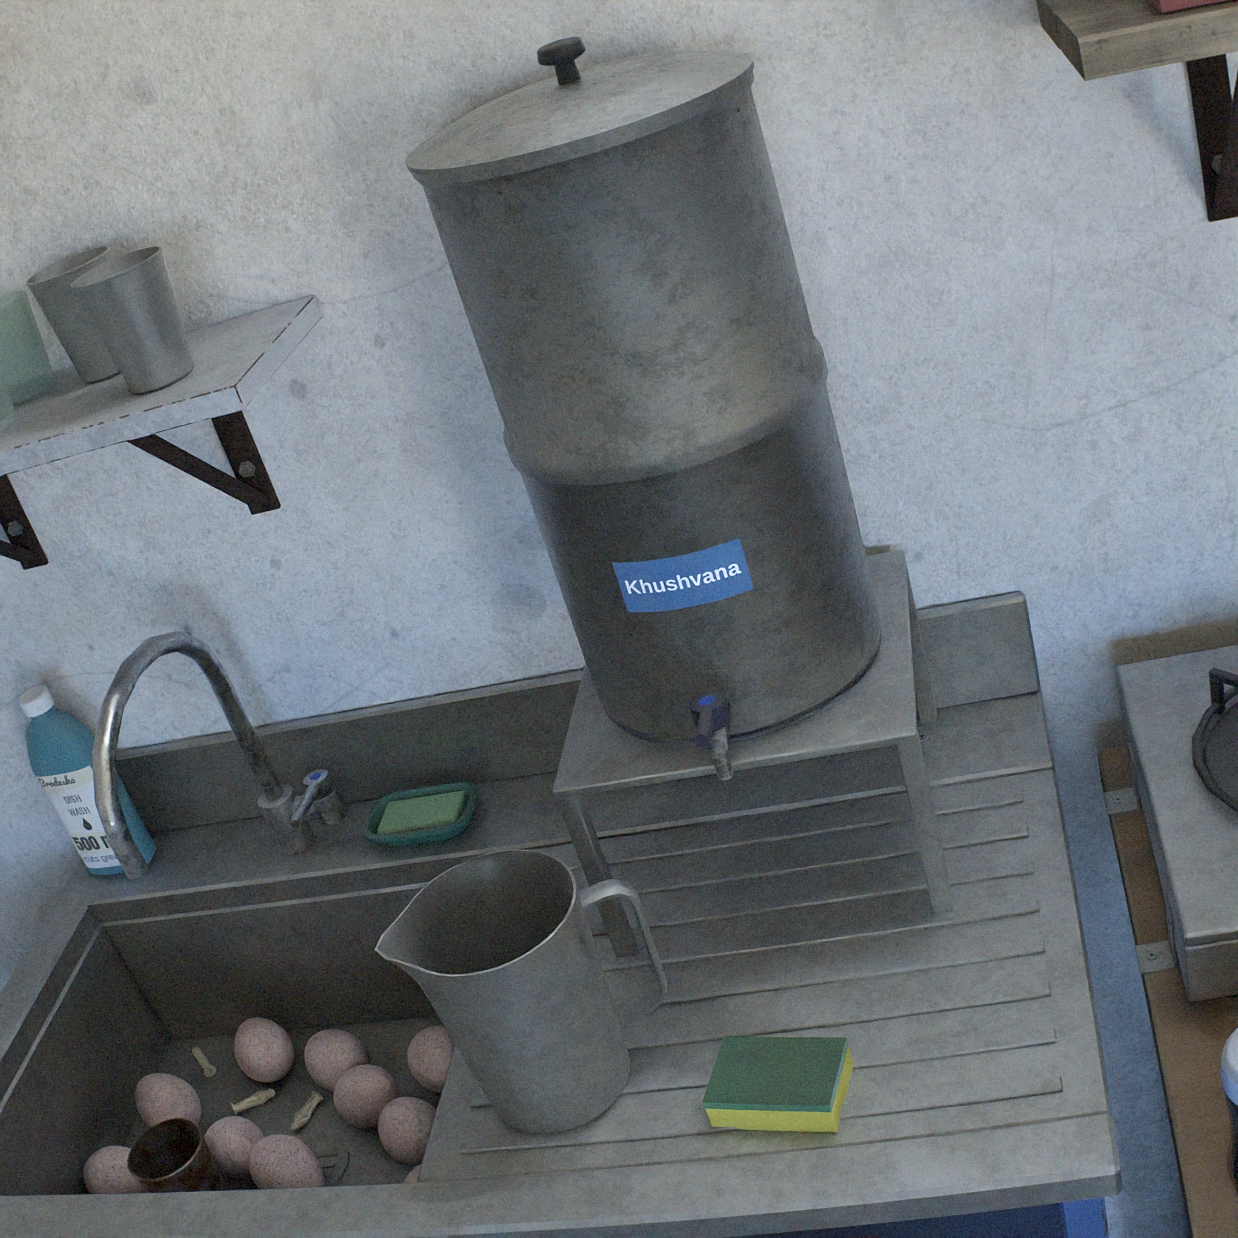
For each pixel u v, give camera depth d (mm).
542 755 1451
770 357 994
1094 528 1271
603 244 922
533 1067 1023
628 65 985
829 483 1065
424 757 1470
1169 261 1140
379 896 1432
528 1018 998
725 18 1088
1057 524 1274
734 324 968
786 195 1155
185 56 1149
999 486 1263
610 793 1405
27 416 1200
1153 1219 1740
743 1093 1012
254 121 1172
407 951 1043
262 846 1494
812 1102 988
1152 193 1114
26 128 1195
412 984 1490
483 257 957
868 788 1301
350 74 1144
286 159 1187
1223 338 1166
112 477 1366
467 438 1302
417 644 1422
